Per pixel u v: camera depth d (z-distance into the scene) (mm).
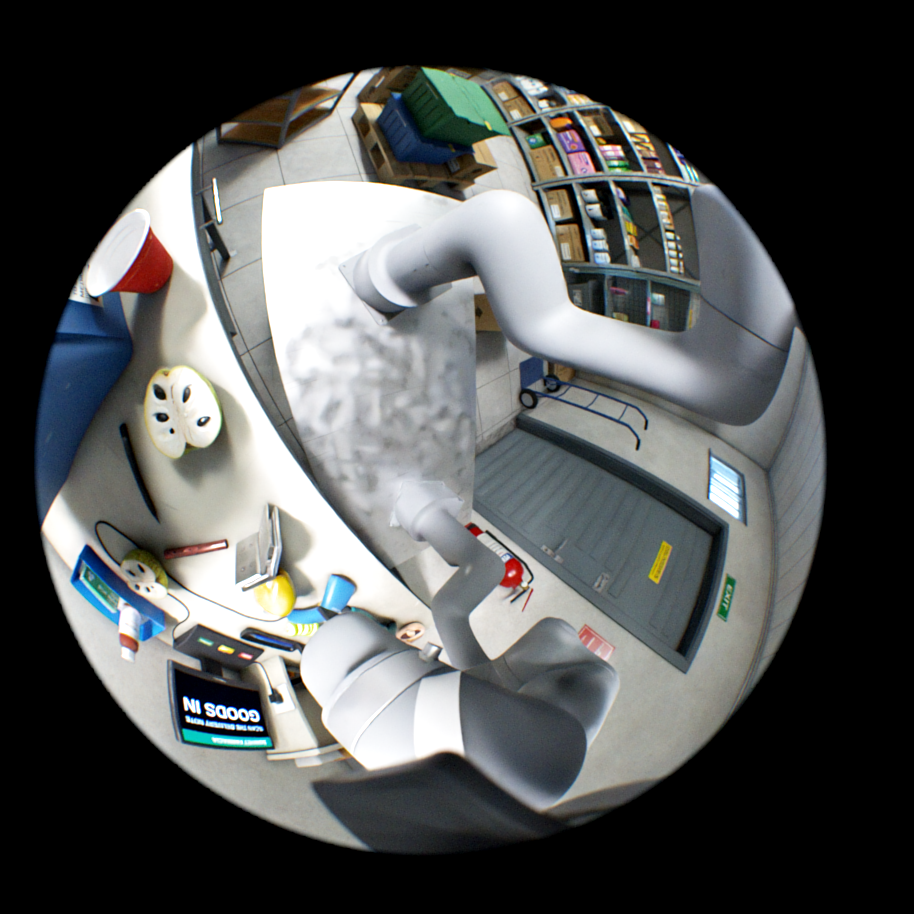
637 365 111
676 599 599
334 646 92
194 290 107
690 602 525
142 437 124
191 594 217
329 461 393
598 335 134
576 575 1002
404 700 56
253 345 747
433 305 368
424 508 481
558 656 173
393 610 608
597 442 1547
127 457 106
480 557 381
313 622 350
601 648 592
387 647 91
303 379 307
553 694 77
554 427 1802
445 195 770
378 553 574
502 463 1819
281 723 228
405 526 500
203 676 164
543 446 1842
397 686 63
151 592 125
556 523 1283
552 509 1373
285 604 268
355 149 347
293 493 295
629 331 116
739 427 734
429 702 52
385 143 325
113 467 91
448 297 375
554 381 1955
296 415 324
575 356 153
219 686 182
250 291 614
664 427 1410
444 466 572
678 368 84
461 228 120
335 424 371
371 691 60
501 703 53
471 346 459
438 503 500
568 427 1773
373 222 230
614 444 1474
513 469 1738
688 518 869
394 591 558
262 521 257
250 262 535
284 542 314
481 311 1174
